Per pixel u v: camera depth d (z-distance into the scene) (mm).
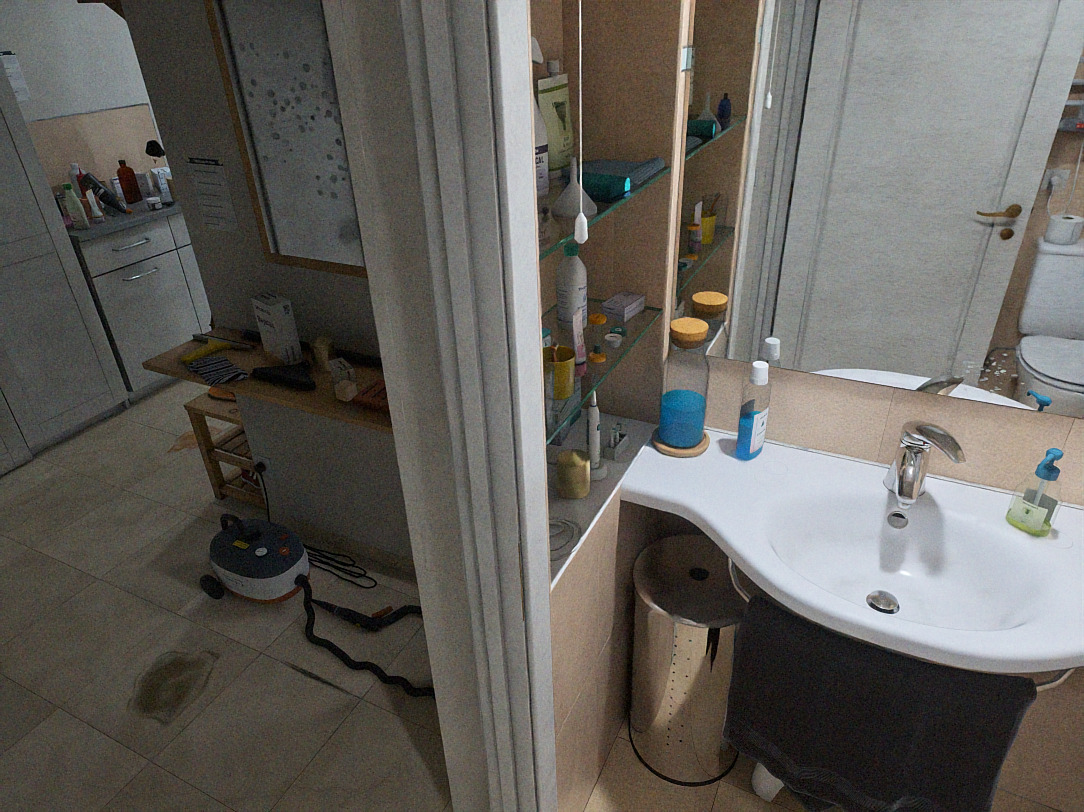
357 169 997
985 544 1365
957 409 1431
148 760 1965
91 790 1898
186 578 2578
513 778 1388
